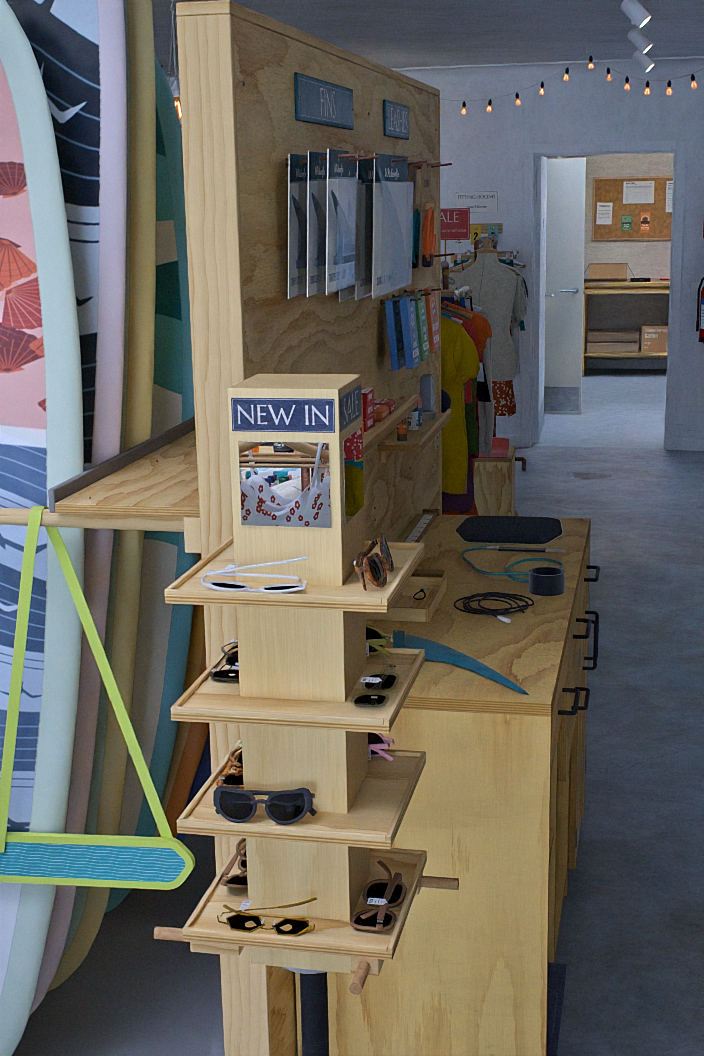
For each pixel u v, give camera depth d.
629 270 14.175
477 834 2.659
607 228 14.110
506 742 2.603
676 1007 3.209
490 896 2.683
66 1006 3.224
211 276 2.306
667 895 3.715
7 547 2.637
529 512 8.119
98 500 2.482
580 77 9.471
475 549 3.675
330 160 2.480
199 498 2.402
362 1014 2.803
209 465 2.384
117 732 3.050
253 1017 2.623
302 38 2.644
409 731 2.638
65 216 2.575
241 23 2.276
